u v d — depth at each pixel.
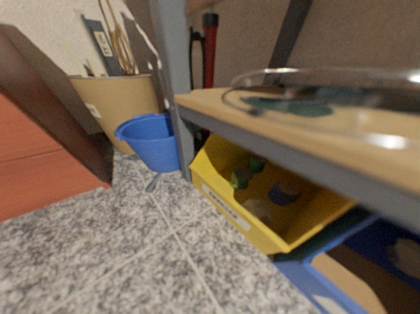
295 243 0.202
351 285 0.245
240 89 0.294
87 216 0.365
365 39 0.262
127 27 0.509
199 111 0.200
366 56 0.270
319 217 0.212
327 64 0.317
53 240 0.314
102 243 0.309
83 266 0.274
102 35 0.360
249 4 0.378
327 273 0.259
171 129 0.539
